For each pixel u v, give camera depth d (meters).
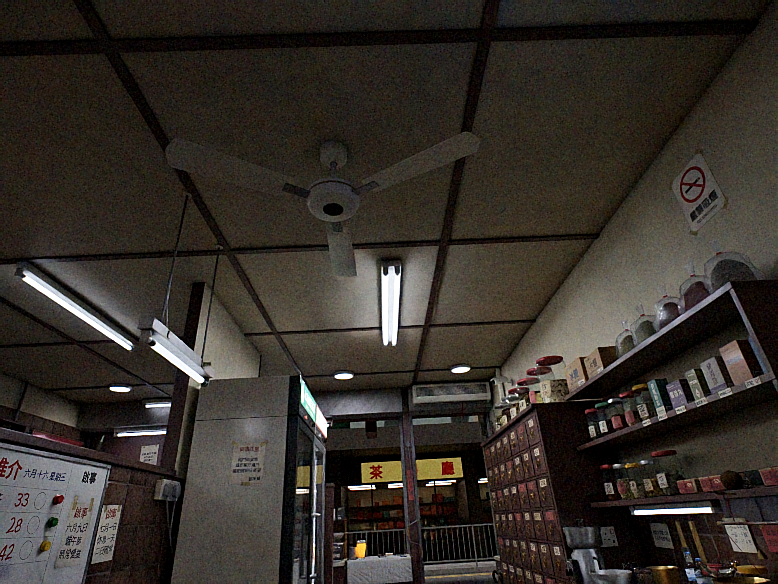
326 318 3.360
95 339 3.479
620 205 2.299
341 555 4.217
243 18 1.357
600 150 1.938
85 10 1.301
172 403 2.413
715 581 1.310
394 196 2.139
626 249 2.263
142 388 4.700
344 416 5.154
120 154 1.812
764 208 1.457
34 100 1.570
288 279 2.800
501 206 2.253
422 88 1.611
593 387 2.331
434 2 1.345
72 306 2.846
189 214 2.177
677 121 1.815
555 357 2.761
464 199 2.188
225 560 2.098
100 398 4.950
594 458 2.428
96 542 1.620
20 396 4.243
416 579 4.411
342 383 4.935
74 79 1.506
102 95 1.567
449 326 3.599
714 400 1.422
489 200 2.205
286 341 3.732
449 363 4.502
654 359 1.942
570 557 2.206
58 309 2.995
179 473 2.306
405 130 1.780
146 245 2.390
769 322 1.277
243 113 1.666
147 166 1.879
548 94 1.664
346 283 2.887
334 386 5.025
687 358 1.852
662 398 1.806
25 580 1.282
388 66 1.526
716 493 1.353
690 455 1.860
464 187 2.108
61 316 3.091
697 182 1.745
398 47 1.467
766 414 1.484
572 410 2.552
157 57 1.453
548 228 2.451
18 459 1.277
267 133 1.757
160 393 4.902
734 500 1.637
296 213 2.215
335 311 3.258
